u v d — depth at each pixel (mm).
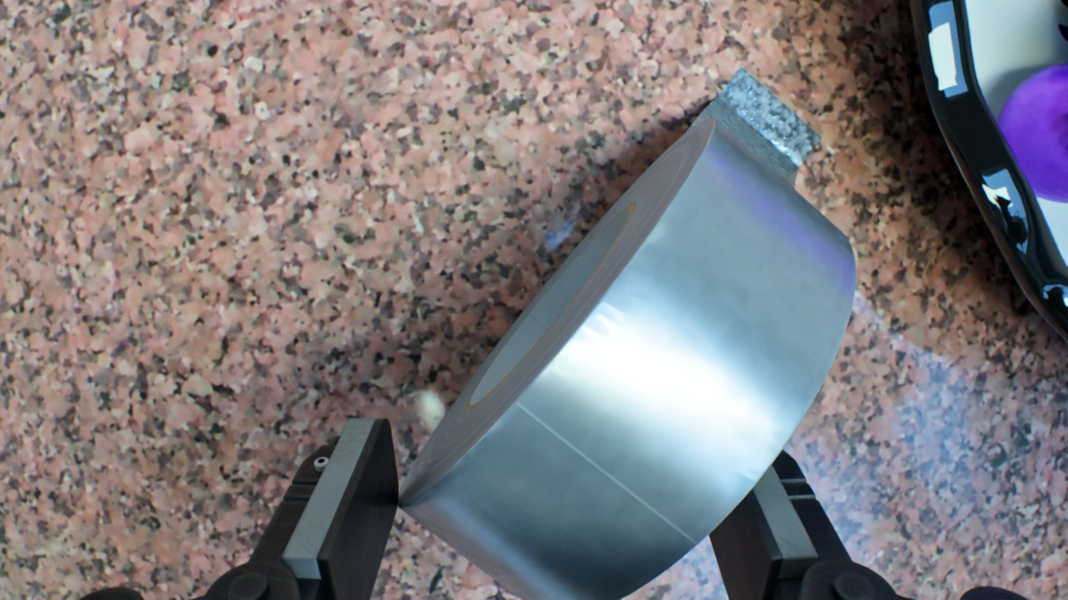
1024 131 161
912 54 172
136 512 187
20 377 184
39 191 182
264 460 188
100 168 182
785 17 189
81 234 183
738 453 85
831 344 91
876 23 190
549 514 90
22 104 180
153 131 182
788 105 190
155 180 183
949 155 170
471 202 187
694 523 87
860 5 189
